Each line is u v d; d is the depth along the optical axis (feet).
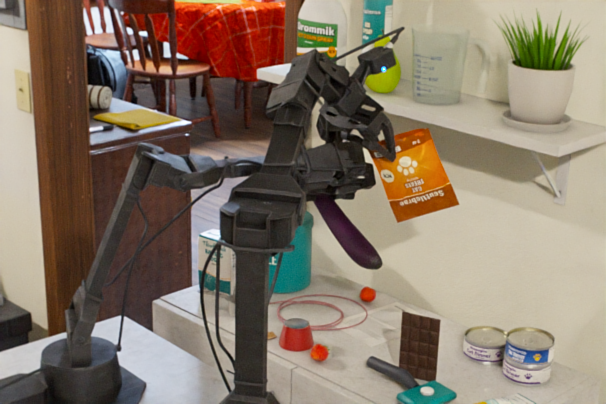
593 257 6.379
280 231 4.716
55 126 10.086
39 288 10.895
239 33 20.857
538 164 6.158
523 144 5.839
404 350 6.336
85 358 5.938
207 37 20.708
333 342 6.761
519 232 6.698
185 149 11.624
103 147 10.802
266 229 4.653
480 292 7.026
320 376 6.359
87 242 10.718
